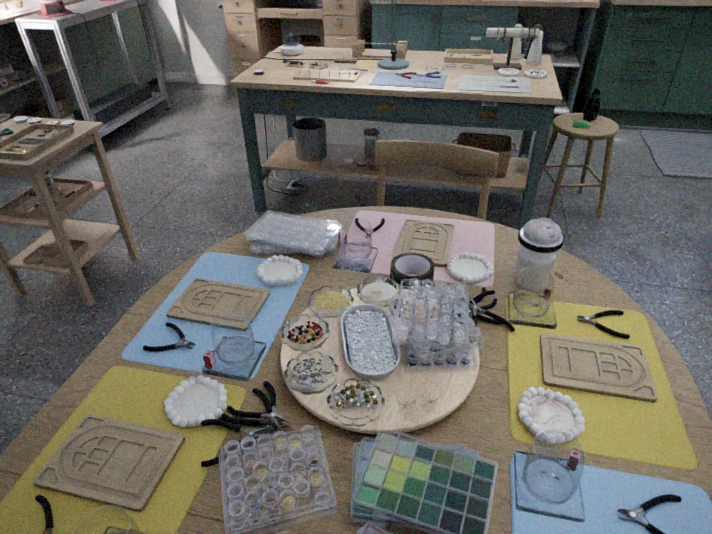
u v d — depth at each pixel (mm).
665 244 2676
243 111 2685
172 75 5148
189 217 2999
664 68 3638
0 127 2236
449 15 3755
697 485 811
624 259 2576
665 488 807
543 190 3179
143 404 961
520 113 2376
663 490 804
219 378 1010
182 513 790
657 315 2237
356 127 4091
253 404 957
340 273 1281
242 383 999
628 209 2972
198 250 2718
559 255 1324
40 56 3951
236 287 1226
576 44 4016
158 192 3260
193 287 1229
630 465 841
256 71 2659
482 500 745
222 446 886
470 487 776
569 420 905
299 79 2578
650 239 2716
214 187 3300
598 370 996
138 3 3887
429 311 1023
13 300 2410
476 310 1126
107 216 3028
